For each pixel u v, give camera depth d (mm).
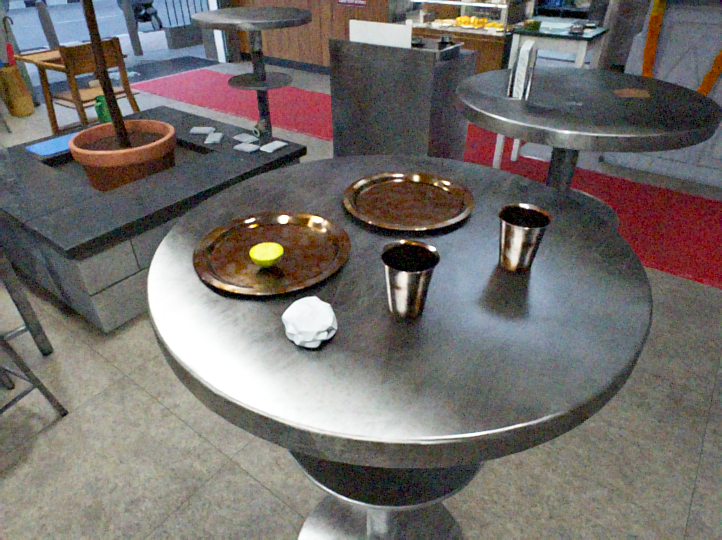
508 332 555
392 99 2317
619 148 1112
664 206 2947
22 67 4573
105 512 1405
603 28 2826
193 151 2690
